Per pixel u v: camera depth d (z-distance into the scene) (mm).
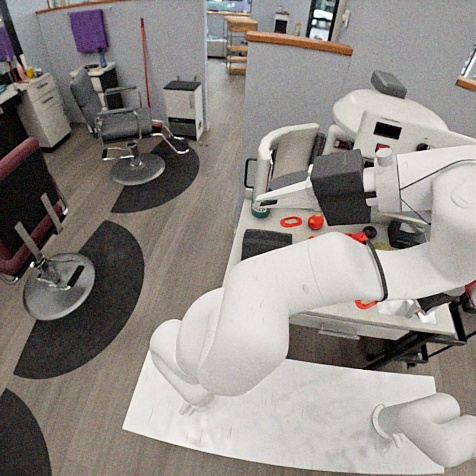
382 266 307
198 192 2407
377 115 521
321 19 5217
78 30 2282
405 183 276
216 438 740
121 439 1180
